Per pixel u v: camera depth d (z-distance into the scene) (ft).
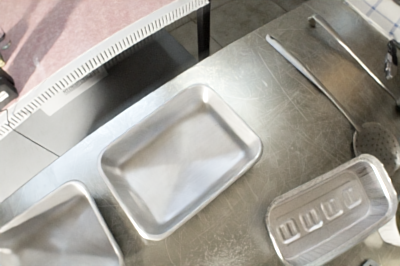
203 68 1.451
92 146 1.280
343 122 1.315
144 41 4.262
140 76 3.976
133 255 1.079
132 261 1.069
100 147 1.278
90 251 1.079
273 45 1.507
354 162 1.065
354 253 1.055
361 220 1.102
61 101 3.699
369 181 1.111
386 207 1.002
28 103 1.880
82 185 1.040
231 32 5.293
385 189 1.014
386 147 1.239
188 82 1.416
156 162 1.242
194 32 5.301
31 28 2.209
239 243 1.098
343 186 1.174
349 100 1.369
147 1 2.264
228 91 1.391
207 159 1.245
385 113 1.336
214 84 1.409
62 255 1.067
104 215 1.148
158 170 1.227
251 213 1.148
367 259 1.038
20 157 3.482
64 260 1.058
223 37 5.237
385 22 1.608
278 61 1.470
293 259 1.050
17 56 2.069
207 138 1.286
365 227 0.981
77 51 2.046
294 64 1.445
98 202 1.171
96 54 2.035
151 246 1.096
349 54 1.502
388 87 1.389
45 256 1.061
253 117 1.330
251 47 1.510
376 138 1.265
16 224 1.001
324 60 1.478
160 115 1.205
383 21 1.611
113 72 4.023
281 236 1.103
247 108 1.350
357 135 1.285
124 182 1.187
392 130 1.294
